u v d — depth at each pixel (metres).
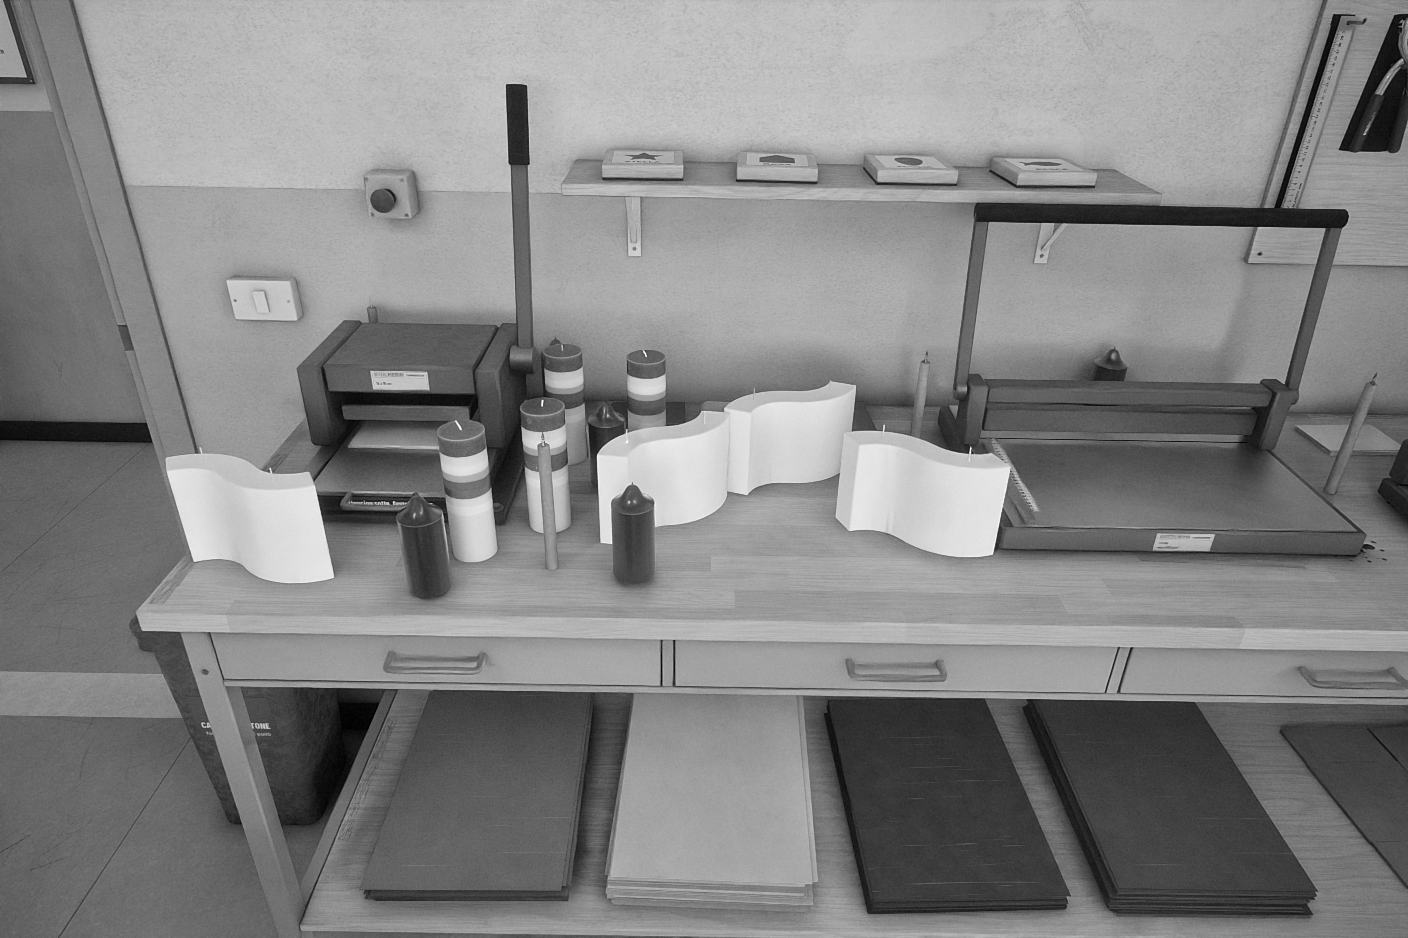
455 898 1.649
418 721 2.039
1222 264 1.722
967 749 1.942
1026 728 2.052
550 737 1.938
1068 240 1.702
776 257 1.720
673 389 1.850
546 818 1.757
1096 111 1.595
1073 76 1.568
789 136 1.617
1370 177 1.632
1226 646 1.259
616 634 1.254
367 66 1.566
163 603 1.255
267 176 1.654
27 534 3.020
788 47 1.549
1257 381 1.836
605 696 2.118
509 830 1.731
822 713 2.082
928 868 1.685
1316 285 1.503
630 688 1.339
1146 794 1.818
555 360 1.521
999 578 1.339
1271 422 1.571
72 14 1.519
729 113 1.599
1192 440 1.627
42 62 1.565
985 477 1.318
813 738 2.015
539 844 1.705
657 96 1.587
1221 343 1.798
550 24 1.534
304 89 1.584
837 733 1.976
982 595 1.303
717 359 1.819
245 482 1.245
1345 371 1.825
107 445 3.567
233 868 1.937
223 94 1.588
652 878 1.627
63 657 2.502
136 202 1.676
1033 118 1.601
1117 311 1.767
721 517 1.472
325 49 1.553
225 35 1.544
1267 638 1.252
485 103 1.593
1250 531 1.374
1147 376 1.832
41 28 1.529
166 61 1.563
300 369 1.468
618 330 1.790
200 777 2.148
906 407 1.847
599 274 1.737
